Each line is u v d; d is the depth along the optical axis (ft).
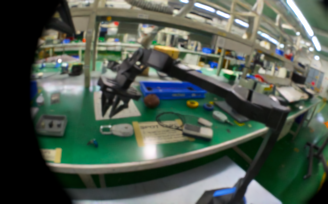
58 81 2.344
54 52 14.816
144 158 1.375
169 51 6.645
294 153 5.763
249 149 5.873
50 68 2.893
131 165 1.237
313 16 9.961
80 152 1.106
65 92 2.047
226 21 28.139
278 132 0.834
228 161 2.214
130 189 1.356
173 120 2.214
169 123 2.110
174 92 2.868
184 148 1.677
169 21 2.827
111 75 3.464
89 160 1.074
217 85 0.944
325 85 28.290
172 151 1.584
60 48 15.334
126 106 1.307
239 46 4.072
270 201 1.392
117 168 1.166
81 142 1.237
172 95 2.900
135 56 1.136
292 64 6.631
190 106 2.732
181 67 1.043
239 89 0.944
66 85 2.305
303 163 4.956
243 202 1.196
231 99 0.881
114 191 1.239
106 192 1.175
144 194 1.352
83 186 2.452
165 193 1.448
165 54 0.999
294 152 5.847
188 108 2.698
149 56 1.116
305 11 10.116
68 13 0.483
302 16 3.984
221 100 3.426
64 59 5.326
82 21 1.895
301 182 3.774
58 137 1.110
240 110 0.817
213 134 2.073
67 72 2.888
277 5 4.803
